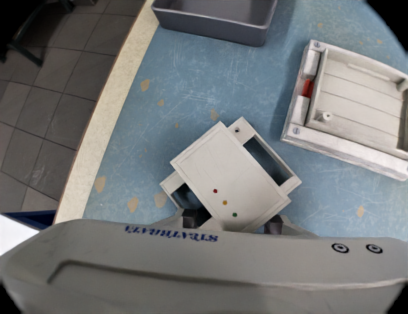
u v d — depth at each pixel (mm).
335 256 85
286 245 94
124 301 63
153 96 197
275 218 144
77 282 69
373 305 58
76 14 1381
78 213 194
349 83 161
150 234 101
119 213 186
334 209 164
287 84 183
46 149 1243
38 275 66
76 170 200
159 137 191
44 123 1273
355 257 83
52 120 1267
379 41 177
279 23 192
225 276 74
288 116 173
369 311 56
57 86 1300
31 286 50
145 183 187
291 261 83
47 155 1236
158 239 97
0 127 1334
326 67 165
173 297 66
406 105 152
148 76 201
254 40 180
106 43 1293
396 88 155
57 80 1307
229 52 194
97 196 191
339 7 187
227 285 73
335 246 91
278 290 70
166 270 77
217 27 178
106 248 88
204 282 74
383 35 177
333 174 168
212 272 76
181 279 74
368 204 160
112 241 94
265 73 186
